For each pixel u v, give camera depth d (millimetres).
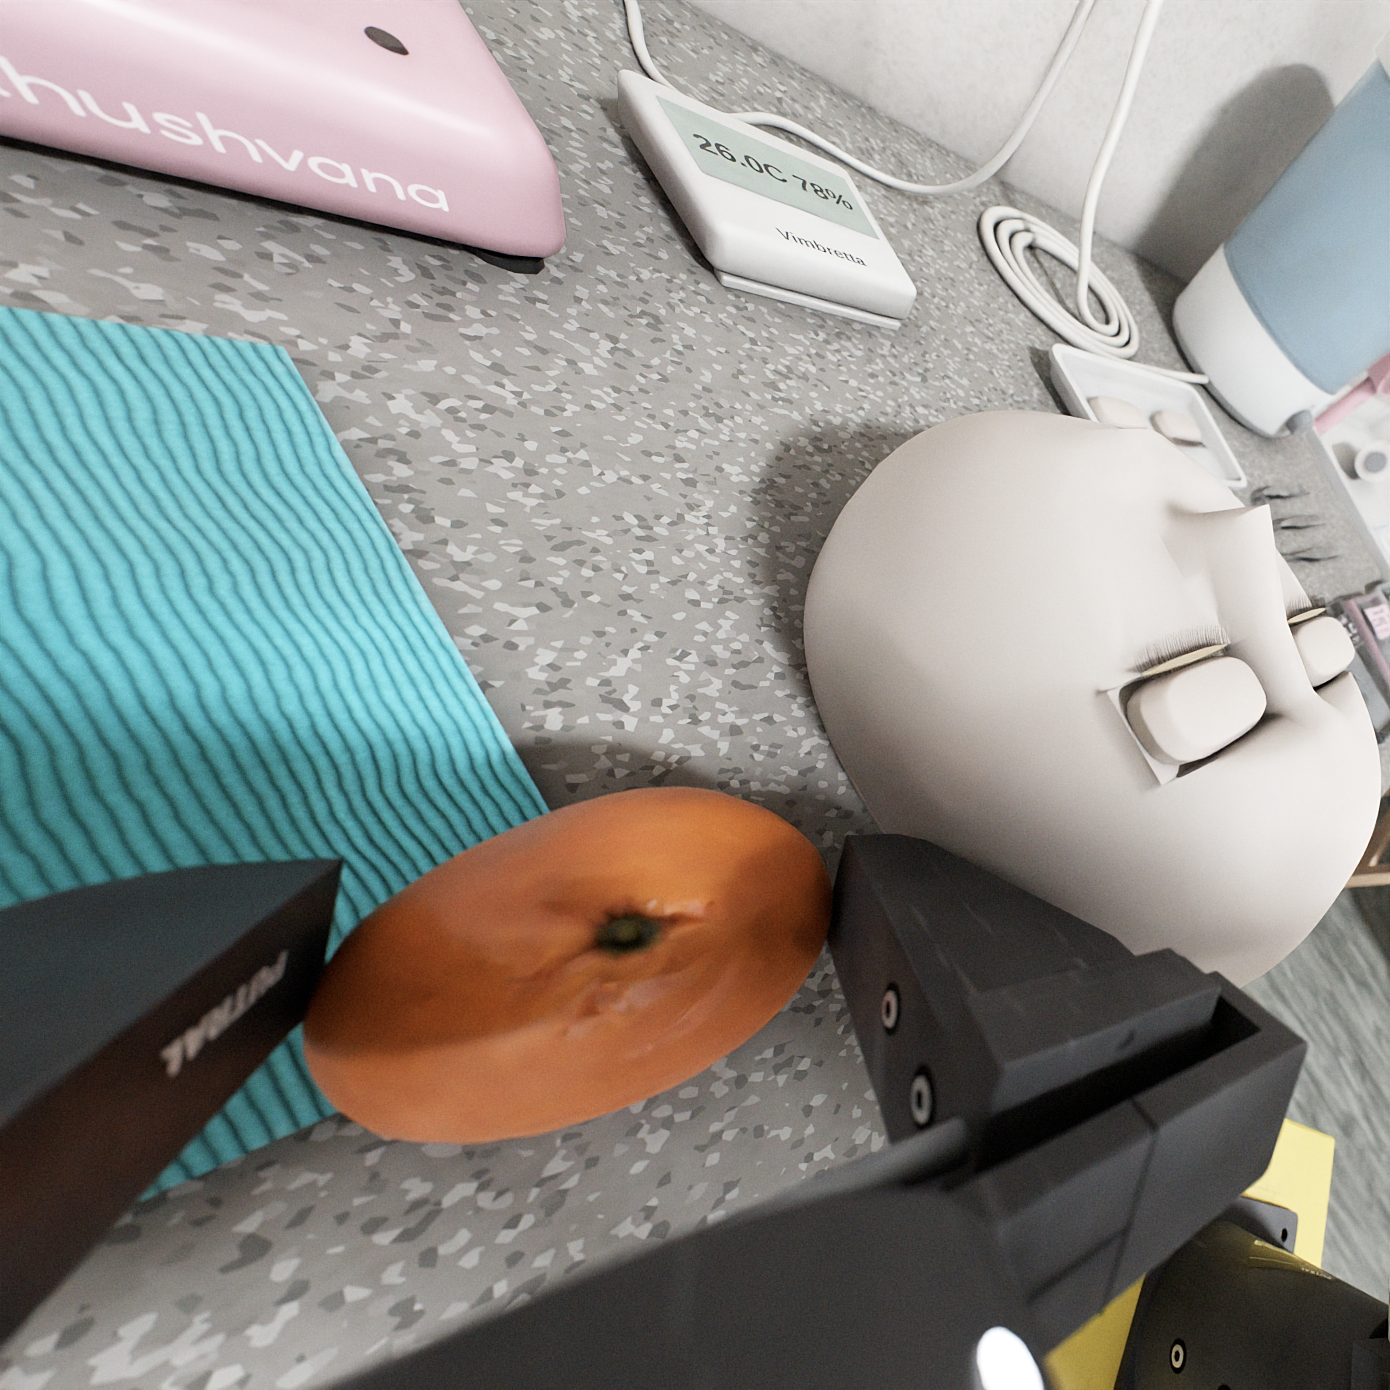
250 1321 74
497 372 127
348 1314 78
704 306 166
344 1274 79
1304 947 1380
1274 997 1245
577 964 71
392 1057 65
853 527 130
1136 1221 60
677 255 166
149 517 88
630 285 154
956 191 238
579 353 140
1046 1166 51
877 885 97
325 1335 77
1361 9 311
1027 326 277
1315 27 309
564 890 74
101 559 84
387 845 92
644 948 76
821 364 187
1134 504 128
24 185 93
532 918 71
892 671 119
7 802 73
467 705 104
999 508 110
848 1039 127
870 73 247
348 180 108
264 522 96
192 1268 72
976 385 236
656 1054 79
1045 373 273
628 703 122
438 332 123
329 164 105
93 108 89
